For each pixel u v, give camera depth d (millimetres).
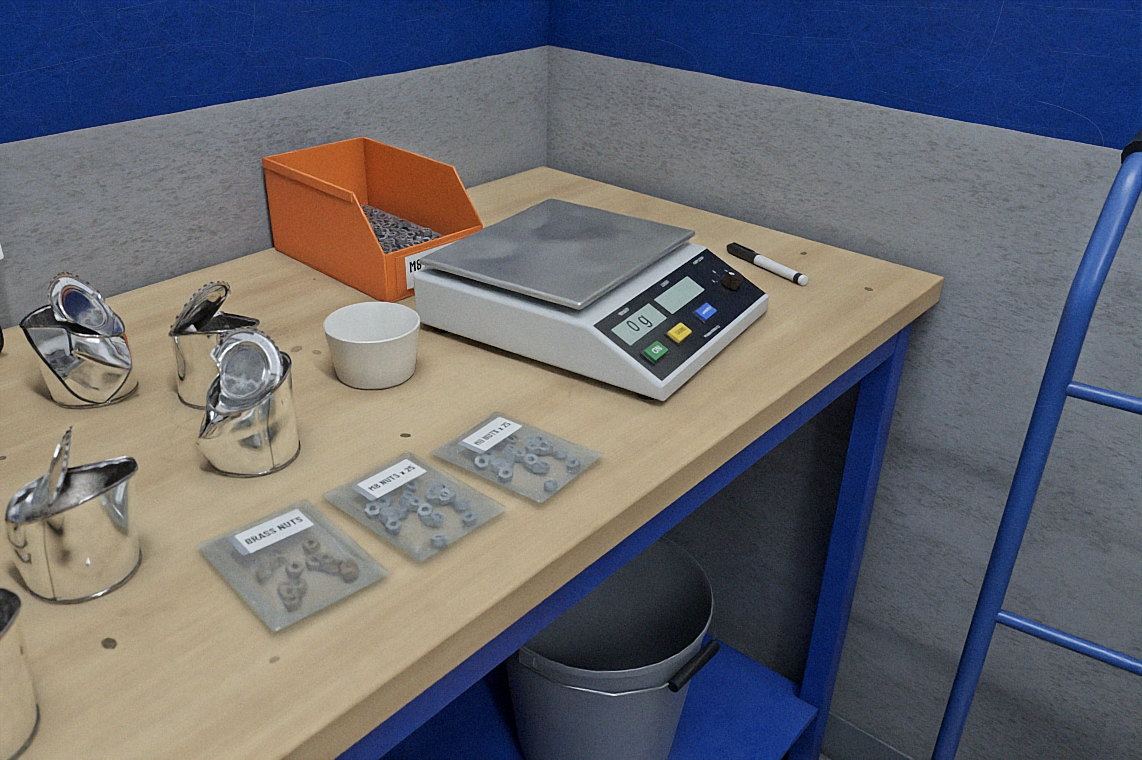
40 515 684
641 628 1523
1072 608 1275
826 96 1246
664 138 1434
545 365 977
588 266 995
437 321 1019
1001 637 1361
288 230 1193
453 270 985
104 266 1086
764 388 947
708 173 1405
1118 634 1247
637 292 984
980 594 1055
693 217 1384
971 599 1371
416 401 908
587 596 1525
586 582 808
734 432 883
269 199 1199
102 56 1009
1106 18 1014
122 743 558
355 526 740
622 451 841
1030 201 1129
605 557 819
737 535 1622
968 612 1382
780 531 1558
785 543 1560
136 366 954
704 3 1312
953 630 1409
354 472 803
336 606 662
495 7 1405
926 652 1454
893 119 1200
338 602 665
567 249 1036
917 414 1323
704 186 1418
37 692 589
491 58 1432
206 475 794
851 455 1327
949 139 1164
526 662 1250
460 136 1436
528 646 1494
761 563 1609
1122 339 1116
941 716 1479
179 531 729
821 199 1302
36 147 989
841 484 1355
